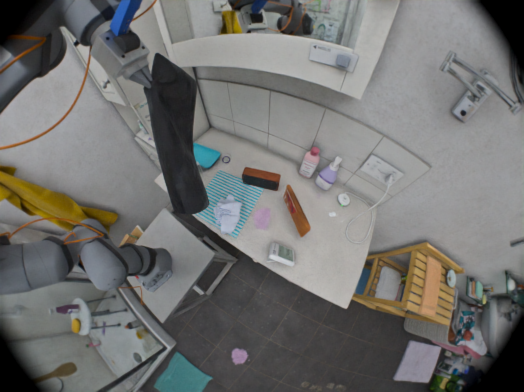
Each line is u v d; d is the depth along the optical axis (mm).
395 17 106
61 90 260
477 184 168
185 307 613
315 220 529
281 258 407
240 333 905
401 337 676
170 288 503
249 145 728
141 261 383
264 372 709
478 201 181
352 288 395
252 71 420
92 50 91
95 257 217
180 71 229
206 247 599
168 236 620
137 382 419
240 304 1035
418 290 368
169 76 210
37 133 233
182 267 552
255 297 1064
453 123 162
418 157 292
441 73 120
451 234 325
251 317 977
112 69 129
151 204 1167
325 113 403
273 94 452
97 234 266
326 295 394
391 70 200
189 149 374
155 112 224
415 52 133
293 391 585
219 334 895
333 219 527
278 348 826
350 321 883
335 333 847
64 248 166
